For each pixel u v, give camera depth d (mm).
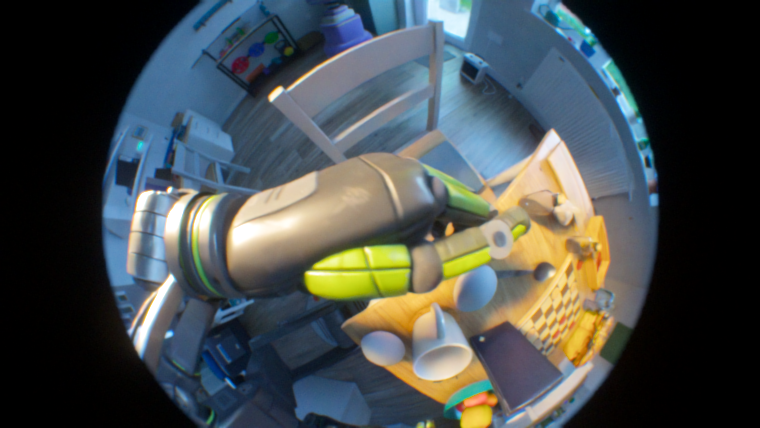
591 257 137
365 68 215
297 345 1052
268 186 1161
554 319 168
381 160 67
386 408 874
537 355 87
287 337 1071
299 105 215
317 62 1214
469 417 101
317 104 236
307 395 711
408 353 233
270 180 1161
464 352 150
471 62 756
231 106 1362
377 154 80
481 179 503
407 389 876
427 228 56
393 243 52
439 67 270
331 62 174
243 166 1248
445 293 233
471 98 949
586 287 153
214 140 979
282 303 1087
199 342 87
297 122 238
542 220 209
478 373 201
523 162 337
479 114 935
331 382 939
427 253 52
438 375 140
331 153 367
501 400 58
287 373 406
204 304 145
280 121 1200
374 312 249
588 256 148
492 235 54
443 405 785
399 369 232
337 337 630
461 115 957
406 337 237
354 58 186
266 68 1194
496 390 79
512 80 763
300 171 1114
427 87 331
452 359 160
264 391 154
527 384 55
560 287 176
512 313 207
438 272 50
